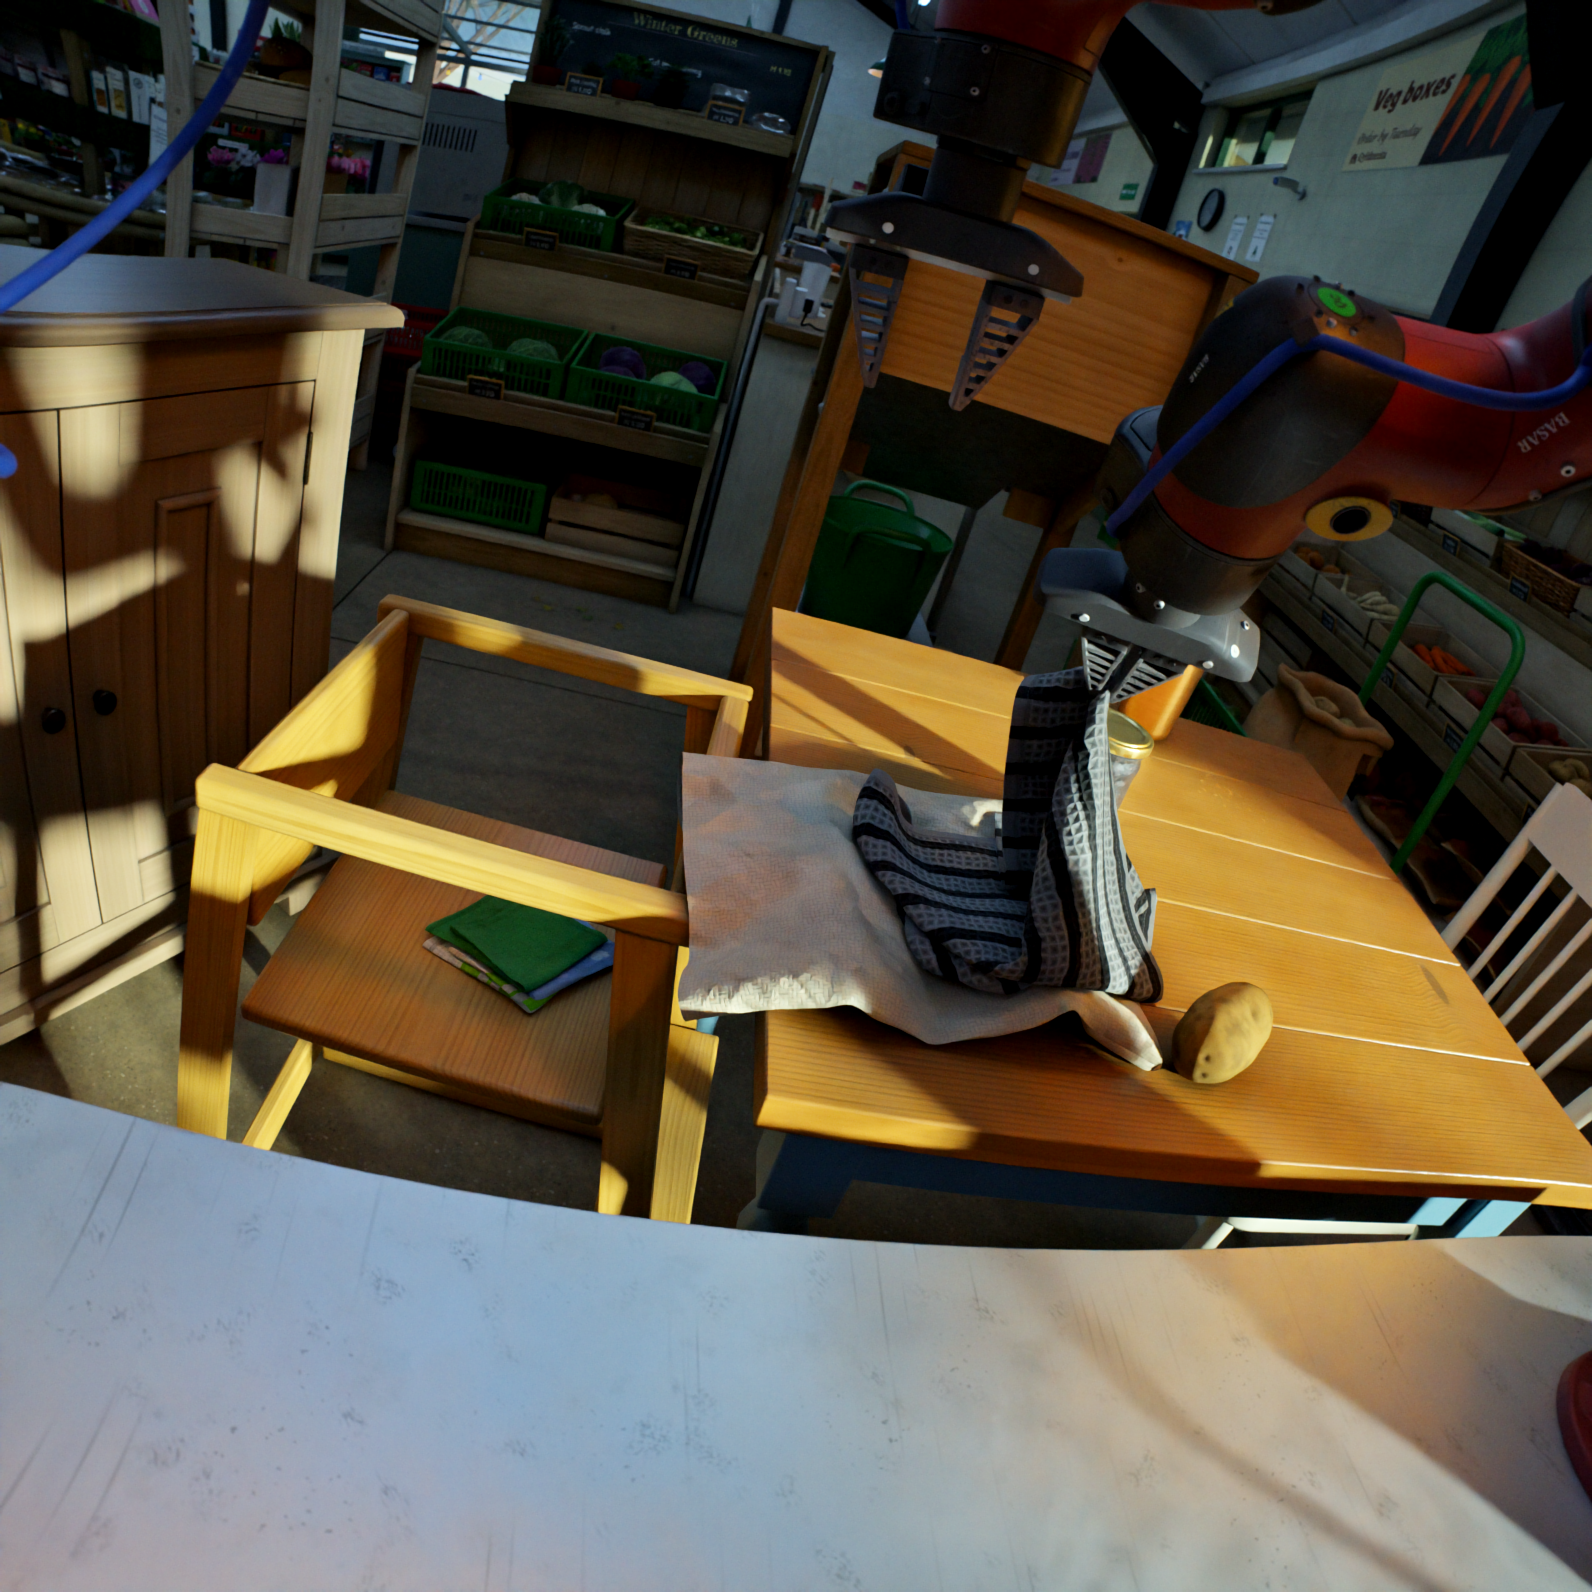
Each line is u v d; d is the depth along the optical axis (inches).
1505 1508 15.35
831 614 81.11
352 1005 30.64
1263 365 14.28
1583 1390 17.49
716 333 111.55
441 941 34.10
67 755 41.27
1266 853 37.62
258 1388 12.30
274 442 44.01
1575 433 14.14
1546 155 115.98
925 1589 12.40
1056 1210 58.08
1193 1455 15.13
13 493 33.47
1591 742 87.89
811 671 39.84
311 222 90.27
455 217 144.82
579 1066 31.44
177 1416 11.57
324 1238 14.82
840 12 367.96
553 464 120.97
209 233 90.96
